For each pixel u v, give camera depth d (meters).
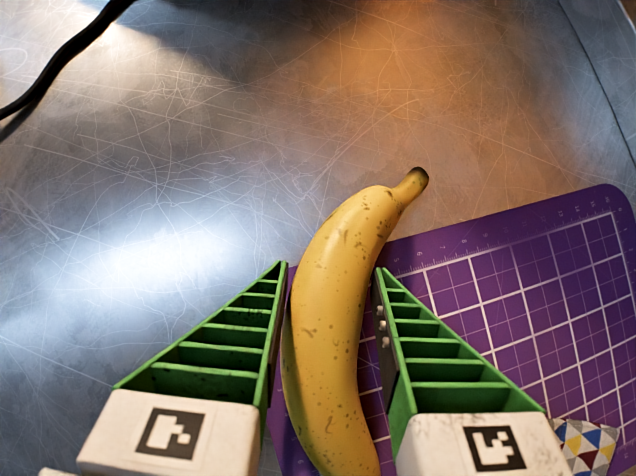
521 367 0.193
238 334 0.124
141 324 0.187
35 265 0.186
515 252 0.200
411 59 0.212
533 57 0.219
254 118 0.203
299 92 0.206
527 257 0.200
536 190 0.208
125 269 0.189
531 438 0.088
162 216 0.194
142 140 0.198
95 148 0.196
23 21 0.202
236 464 0.080
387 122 0.207
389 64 0.211
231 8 0.210
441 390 0.106
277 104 0.204
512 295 0.197
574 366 0.195
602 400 0.193
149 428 0.085
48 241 0.188
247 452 0.083
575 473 0.182
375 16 0.215
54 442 0.176
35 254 0.187
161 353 0.109
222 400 0.109
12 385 0.178
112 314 0.186
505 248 0.200
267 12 0.211
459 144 0.208
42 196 0.191
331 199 0.200
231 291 0.191
